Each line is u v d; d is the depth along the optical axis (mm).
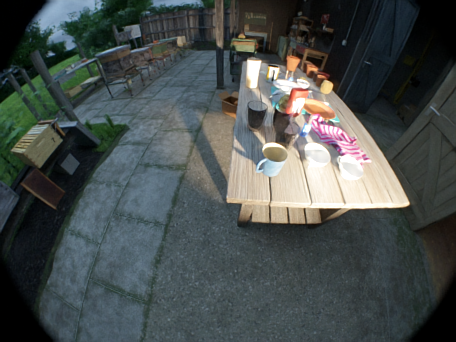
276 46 5237
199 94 2474
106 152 1563
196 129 1833
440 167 722
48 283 607
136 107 2235
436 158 753
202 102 2283
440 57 1371
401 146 1142
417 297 577
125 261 883
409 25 955
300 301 771
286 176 480
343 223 1119
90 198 1172
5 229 504
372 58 1535
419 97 2339
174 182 1345
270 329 666
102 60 1937
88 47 7334
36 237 807
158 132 1797
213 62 3949
